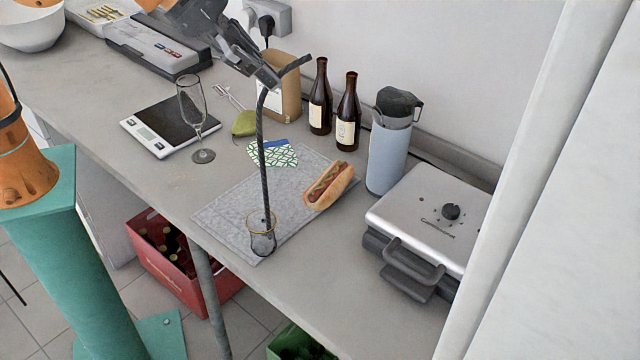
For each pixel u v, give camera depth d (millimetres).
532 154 110
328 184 1014
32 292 1901
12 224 1014
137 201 1899
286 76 1156
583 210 99
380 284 884
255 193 1051
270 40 1362
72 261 1146
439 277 773
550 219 105
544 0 820
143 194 1064
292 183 1077
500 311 132
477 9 908
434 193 897
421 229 830
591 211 98
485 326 140
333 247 947
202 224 982
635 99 81
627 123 84
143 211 1874
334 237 966
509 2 861
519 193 118
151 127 1200
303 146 1176
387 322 826
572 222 102
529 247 113
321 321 826
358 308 846
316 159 1140
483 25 916
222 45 592
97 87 1373
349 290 873
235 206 1021
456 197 889
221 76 1425
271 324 1806
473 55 964
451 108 1068
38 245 1067
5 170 934
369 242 898
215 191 1062
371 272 903
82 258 1170
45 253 1089
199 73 1436
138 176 1096
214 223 985
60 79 1404
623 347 111
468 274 147
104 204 1778
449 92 1049
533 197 116
